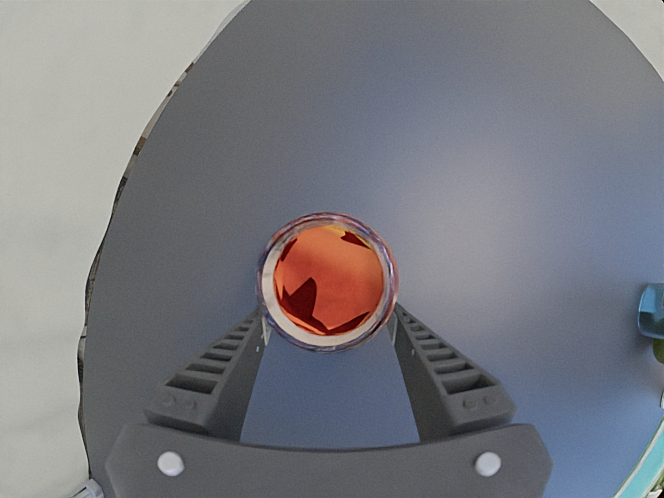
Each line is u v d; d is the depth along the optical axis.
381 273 0.138
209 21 0.219
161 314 0.212
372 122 0.208
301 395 0.194
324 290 0.140
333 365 0.194
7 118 0.069
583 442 0.150
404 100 0.207
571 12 0.196
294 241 0.143
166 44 0.189
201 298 0.209
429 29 0.212
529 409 0.171
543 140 0.191
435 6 0.215
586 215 0.180
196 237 0.214
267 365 0.199
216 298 0.208
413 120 0.205
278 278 0.143
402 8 0.218
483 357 0.183
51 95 0.104
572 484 0.139
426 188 0.199
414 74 0.208
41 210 0.136
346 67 0.215
